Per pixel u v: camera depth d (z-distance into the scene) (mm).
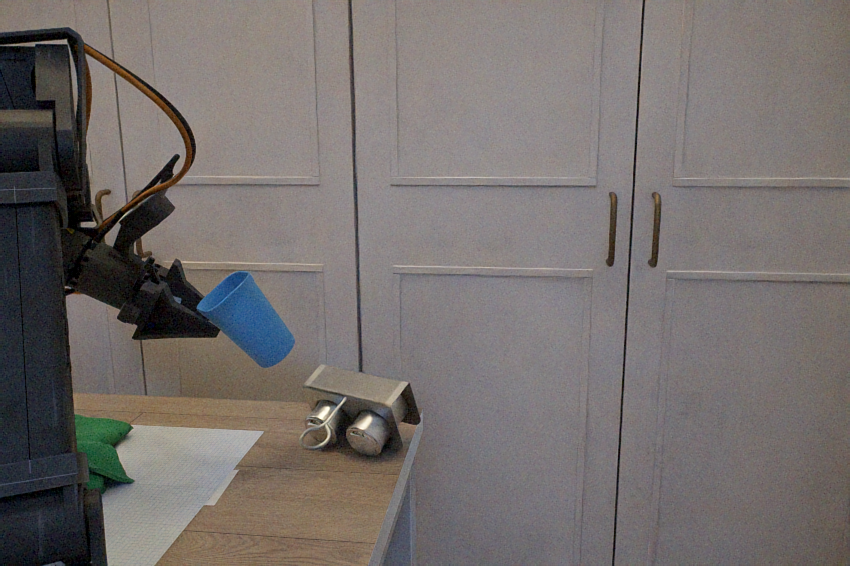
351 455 876
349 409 887
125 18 1085
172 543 699
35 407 483
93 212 814
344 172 1092
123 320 713
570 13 1003
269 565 663
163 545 695
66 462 475
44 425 482
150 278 790
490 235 1085
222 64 1081
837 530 1114
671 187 1036
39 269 504
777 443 1097
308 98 1075
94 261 754
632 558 1168
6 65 561
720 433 1105
